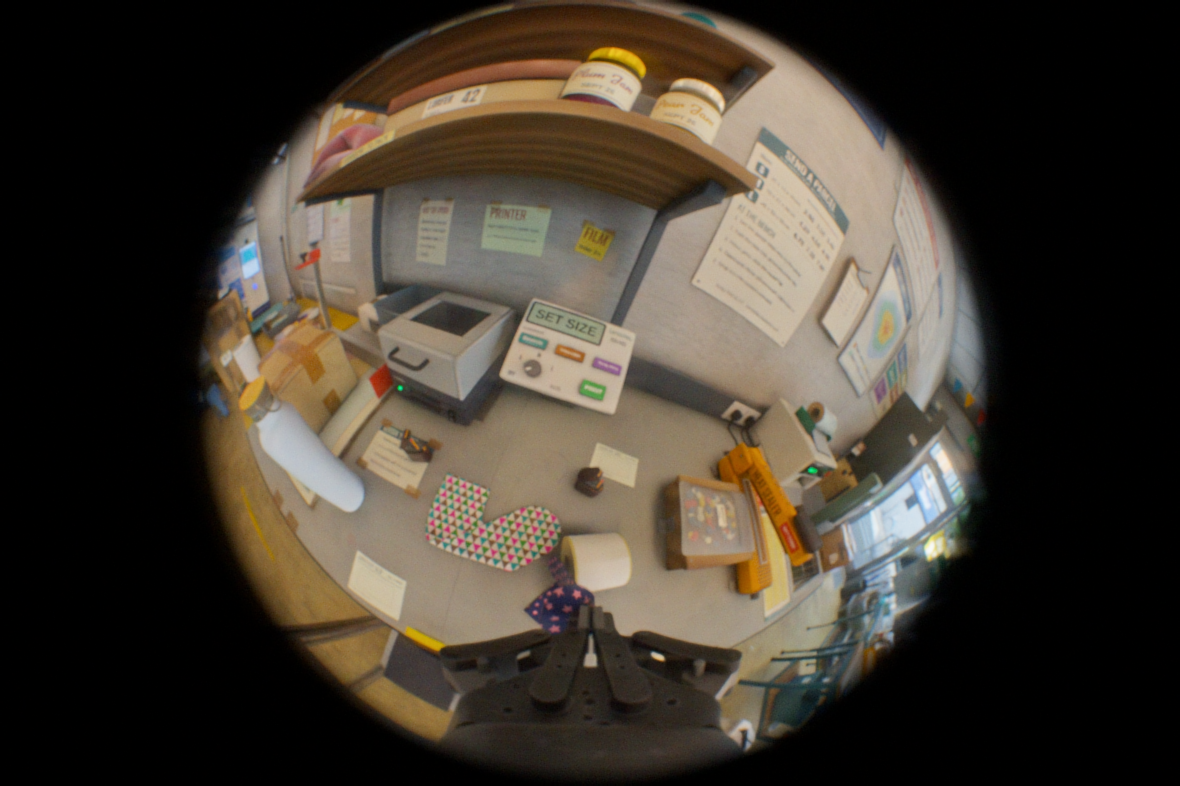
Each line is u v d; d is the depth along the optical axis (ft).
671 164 0.379
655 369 1.987
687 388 2.082
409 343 0.813
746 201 0.919
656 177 0.533
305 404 0.435
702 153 0.257
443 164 0.573
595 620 0.247
